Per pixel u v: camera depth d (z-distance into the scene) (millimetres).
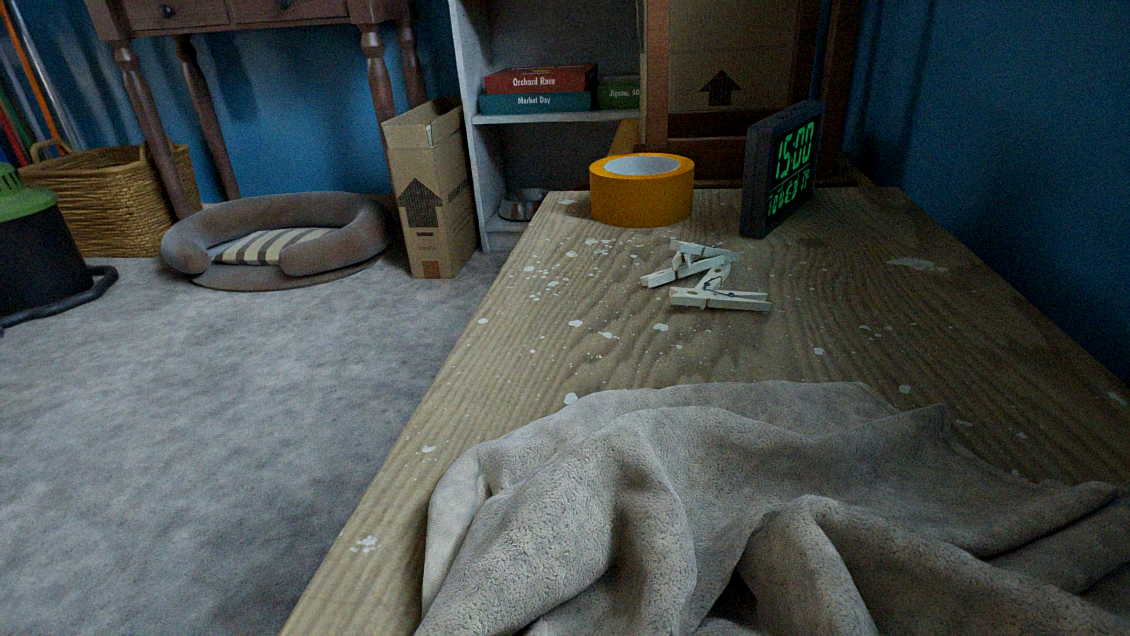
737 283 471
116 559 842
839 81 787
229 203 1902
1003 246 582
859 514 197
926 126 762
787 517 198
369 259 1749
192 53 1887
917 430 282
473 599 189
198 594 782
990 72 613
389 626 227
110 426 1125
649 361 379
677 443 256
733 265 501
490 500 239
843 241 533
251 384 1225
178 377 1267
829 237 543
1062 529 227
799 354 375
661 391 320
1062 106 499
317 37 1863
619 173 655
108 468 1018
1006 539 219
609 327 421
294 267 1579
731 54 1070
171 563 830
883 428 269
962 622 183
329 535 857
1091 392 325
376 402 1142
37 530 900
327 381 1217
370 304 1526
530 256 547
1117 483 267
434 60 1839
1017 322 393
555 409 340
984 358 359
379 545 261
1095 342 455
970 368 351
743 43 1058
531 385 363
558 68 1651
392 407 1124
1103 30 454
